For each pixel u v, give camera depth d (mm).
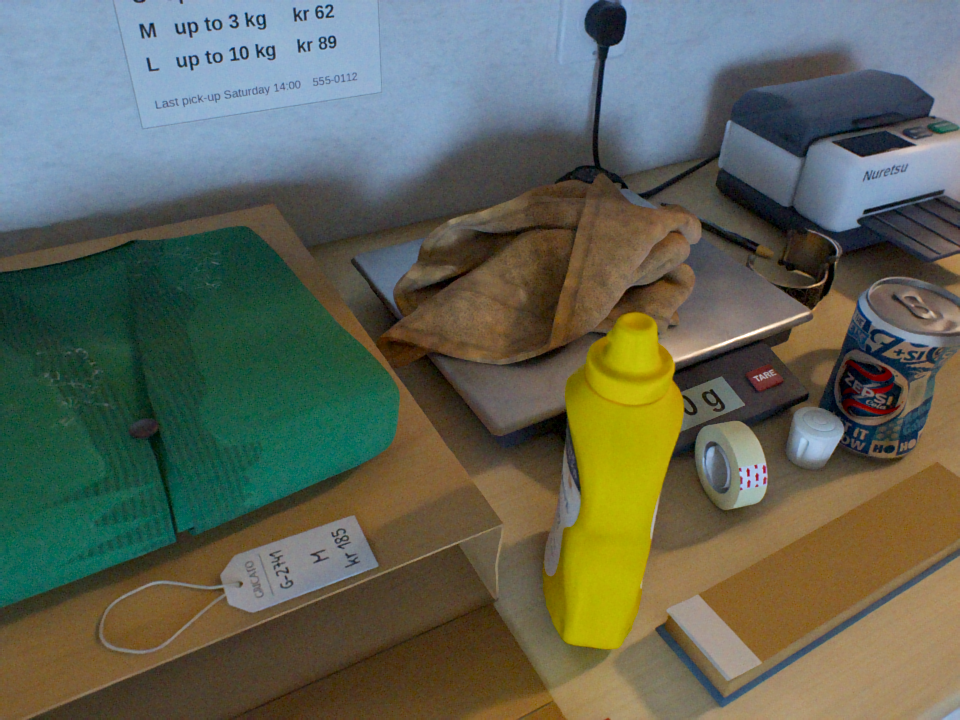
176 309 514
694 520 527
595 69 835
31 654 363
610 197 666
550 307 623
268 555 408
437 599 471
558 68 812
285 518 429
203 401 424
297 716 412
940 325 519
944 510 515
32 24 577
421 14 712
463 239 678
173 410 419
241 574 399
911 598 485
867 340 535
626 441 371
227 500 401
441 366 583
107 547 377
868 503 517
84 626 375
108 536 377
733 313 646
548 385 567
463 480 455
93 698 417
